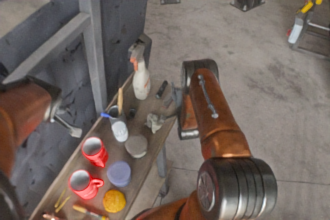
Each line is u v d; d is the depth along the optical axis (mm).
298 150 1785
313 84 2221
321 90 2169
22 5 445
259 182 345
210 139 415
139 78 981
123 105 1053
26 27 445
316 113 2000
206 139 427
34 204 832
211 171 364
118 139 903
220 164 360
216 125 426
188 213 419
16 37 431
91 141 861
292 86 2213
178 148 1851
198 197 409
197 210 416
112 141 940
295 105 2067
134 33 1060
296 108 2045
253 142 1854
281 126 1934
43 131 692
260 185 343
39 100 285
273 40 2676
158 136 948
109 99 1155
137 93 1035
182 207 513
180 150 1839
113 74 1048
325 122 1935
